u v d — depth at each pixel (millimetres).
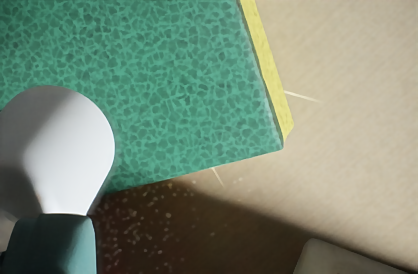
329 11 252
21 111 181
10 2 243
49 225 135
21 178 160
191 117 243
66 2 240
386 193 263
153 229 280
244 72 237
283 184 268
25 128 174
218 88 239
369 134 259
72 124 182
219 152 244
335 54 255
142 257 283
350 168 263
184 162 247
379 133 258
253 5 252
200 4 234
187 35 237
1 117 182
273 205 270
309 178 266
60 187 166
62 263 128
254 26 248
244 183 270
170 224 279
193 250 279
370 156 261
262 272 277
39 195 161
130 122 246
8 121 177
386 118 257
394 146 259
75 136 180
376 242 267
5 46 247
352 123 259
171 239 280
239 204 272
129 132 247
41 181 162
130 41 240
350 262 260
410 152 258
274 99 248
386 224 265
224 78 238
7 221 152
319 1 251
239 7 233
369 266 262
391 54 252
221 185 272
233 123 241
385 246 267
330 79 257
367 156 261
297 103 261
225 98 239
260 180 269
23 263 128
